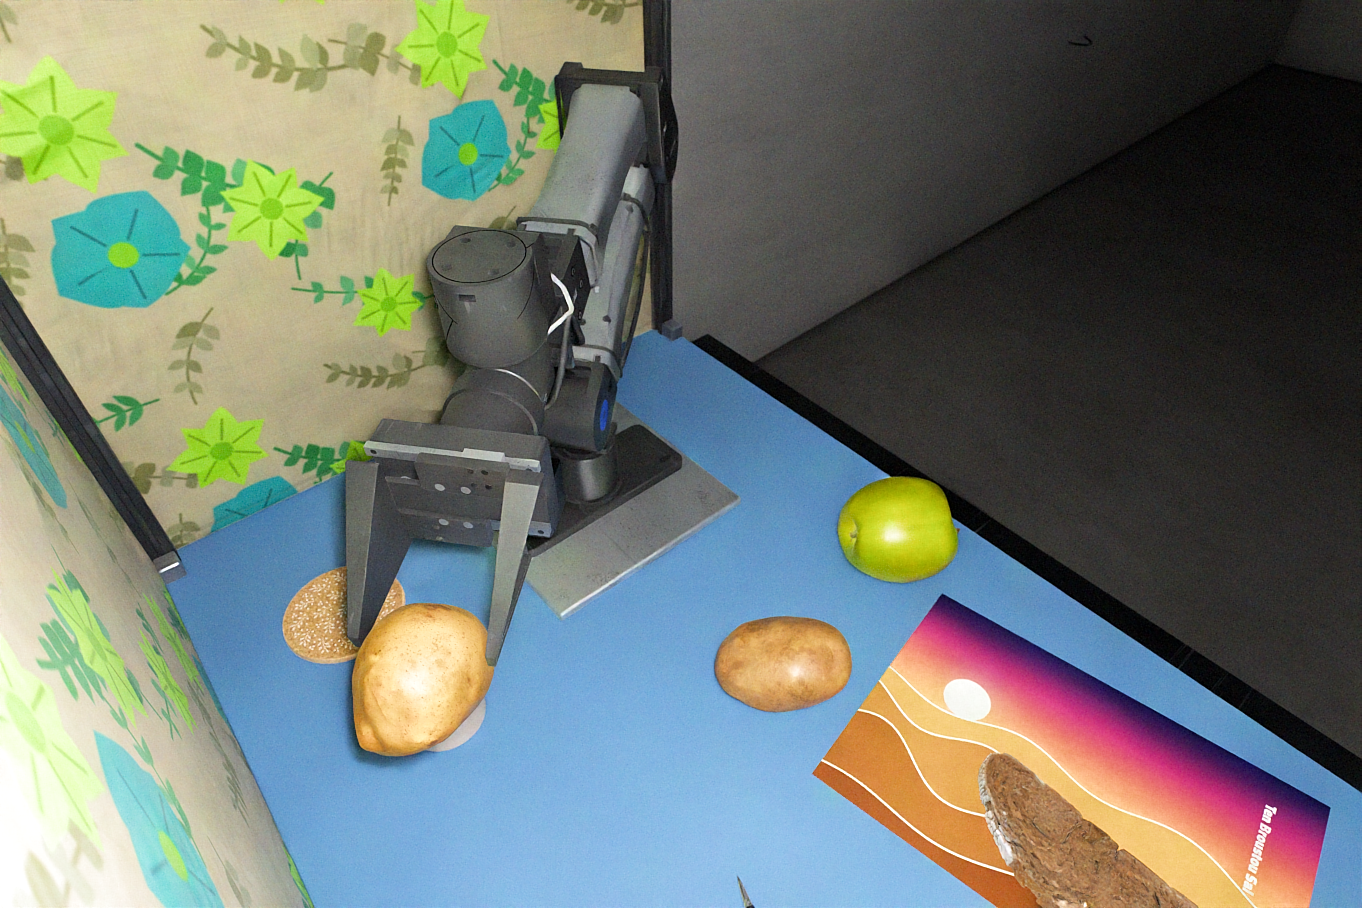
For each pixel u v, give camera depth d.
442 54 0.657
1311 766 0.578
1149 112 3.324
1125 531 1.755
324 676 0.635
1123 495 1.837
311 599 0.685
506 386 0.487
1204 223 2.843
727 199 1.801
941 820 0.551
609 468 0.733
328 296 0.702
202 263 0.621
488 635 0.429
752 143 1.764
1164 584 1.647
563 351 0.526
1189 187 3.065
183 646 0.596
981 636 0.662
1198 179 3.120
